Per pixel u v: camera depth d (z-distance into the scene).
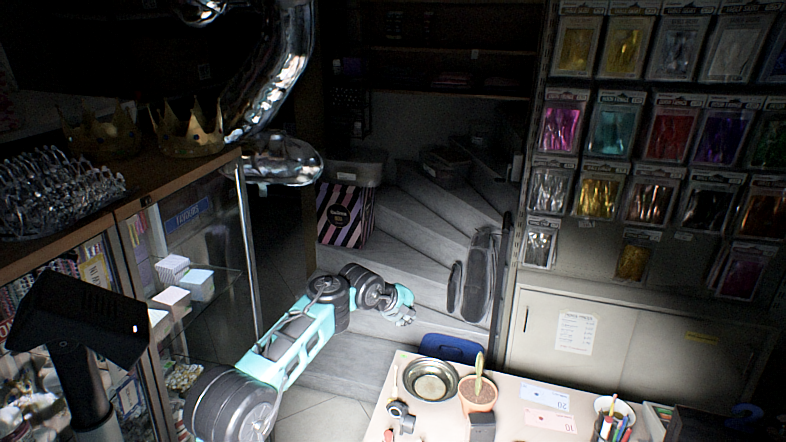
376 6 2.958
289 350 0.717
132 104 1.374
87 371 0.652
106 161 1.117
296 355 0.743
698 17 1.500
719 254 1.843
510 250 2.248
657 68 1.579
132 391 0.996
